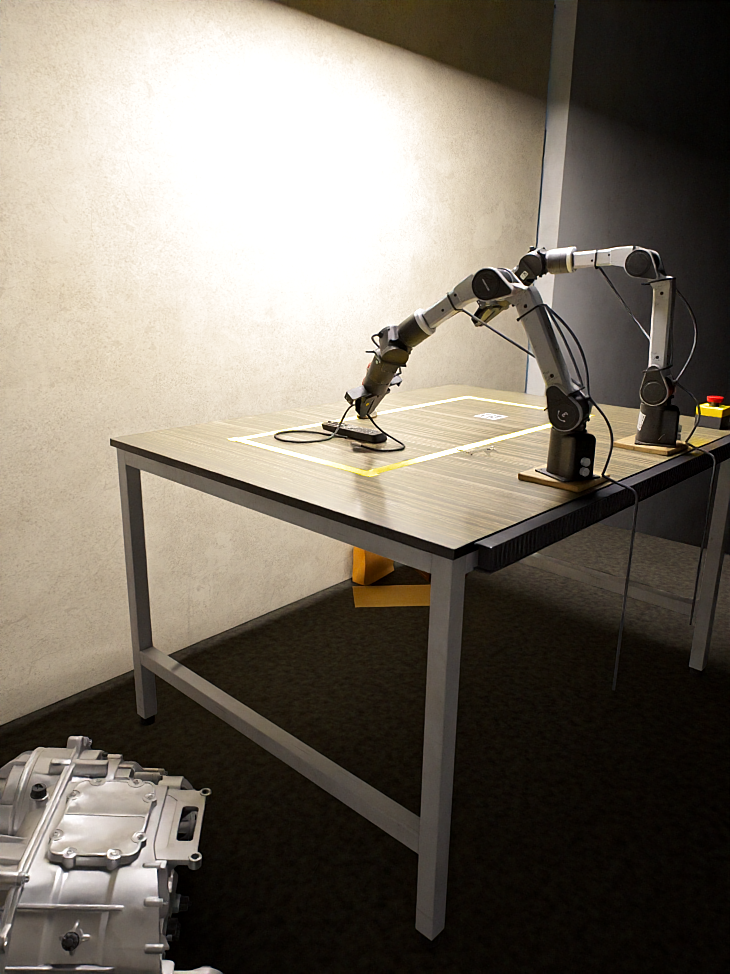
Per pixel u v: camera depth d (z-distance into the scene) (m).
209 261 2.110
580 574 2.420
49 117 1.710
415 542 1.127
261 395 2.353
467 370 3.190
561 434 1.397
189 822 1.414
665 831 1.595
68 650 2.020
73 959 1.083
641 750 1.866
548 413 1.388
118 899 1.121
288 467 1.505
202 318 2.130
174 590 2.249
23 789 1.342
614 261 1.663
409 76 2.567
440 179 2.801
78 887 1.131
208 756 1.815
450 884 1.447
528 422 2.003
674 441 1.689
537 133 3.230
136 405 2.027
